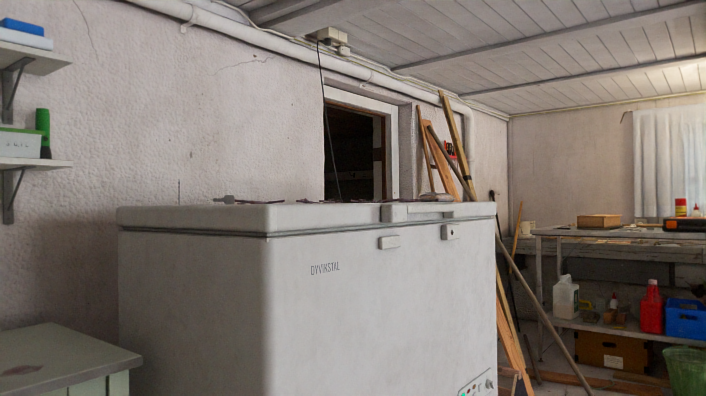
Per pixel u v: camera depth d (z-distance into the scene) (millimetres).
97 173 1507
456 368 1535
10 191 1313
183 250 1076
